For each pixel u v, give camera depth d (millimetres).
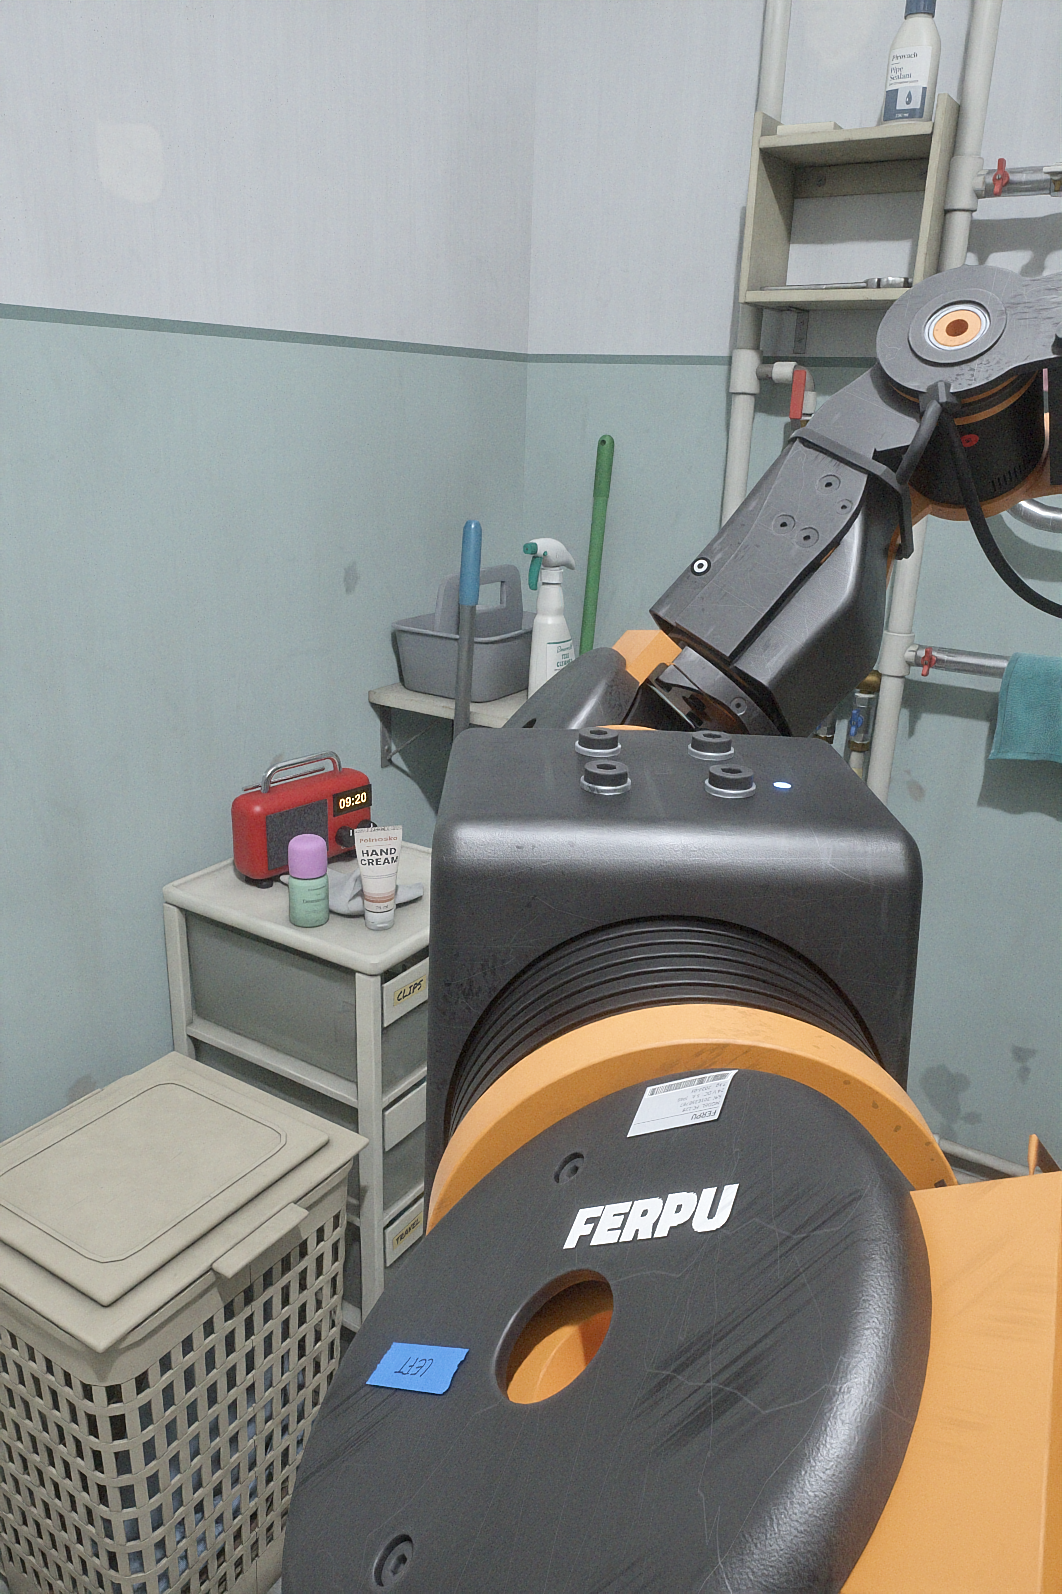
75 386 1221
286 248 1430
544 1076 204
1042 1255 127
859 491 425
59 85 1140
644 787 275
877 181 1556
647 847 250
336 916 1391
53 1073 1383
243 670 1513
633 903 249
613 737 298
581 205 1801
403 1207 1433
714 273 1717
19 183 1126
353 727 1729
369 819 1562
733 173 1665
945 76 1491
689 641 438
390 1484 151
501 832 251
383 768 1813
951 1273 133
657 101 1696
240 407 1418
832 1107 158
